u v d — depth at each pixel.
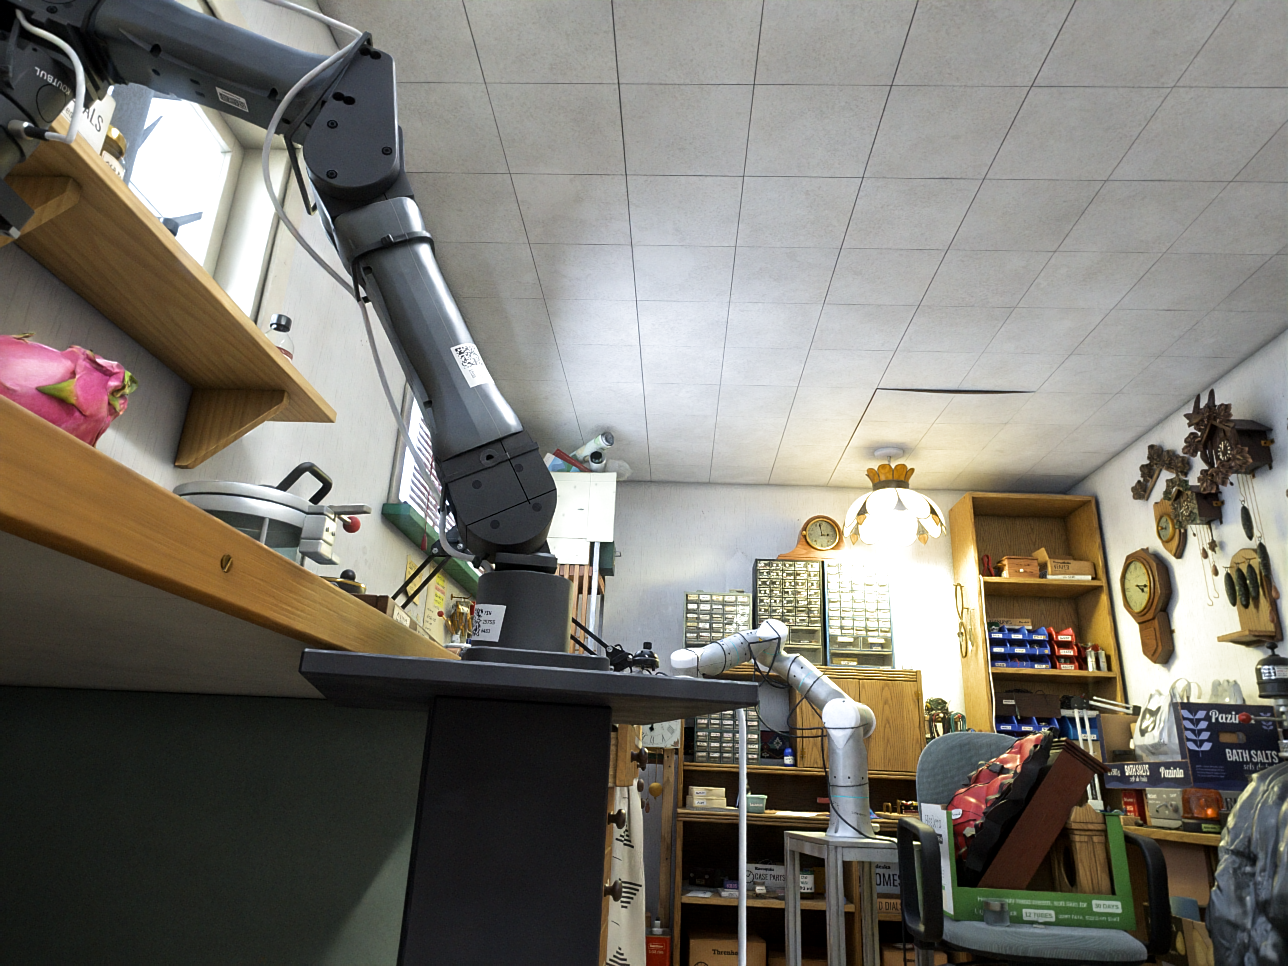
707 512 4.362
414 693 0.456
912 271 2.535
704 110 1.963
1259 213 2.220
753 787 3.864
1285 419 2.751
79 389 0.379
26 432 0.232
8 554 0.274
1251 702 2.875
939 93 1.885
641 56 1.824
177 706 0.819
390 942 0.742
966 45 1.760
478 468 0.530
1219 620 3.058
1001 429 3.604
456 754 0.450
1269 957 1.671
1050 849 2.349
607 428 3.778
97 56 0.610
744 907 0.504
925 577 4.205
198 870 0.768
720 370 3.199
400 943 0.471
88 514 0.258
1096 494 3.996
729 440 3.849
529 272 2.629
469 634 3.004
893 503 3.597
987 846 2.175
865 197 2.227
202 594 0.321
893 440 3.756
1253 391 2.910
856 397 3.368
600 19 1.739
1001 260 2.463
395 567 2.301
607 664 0.447
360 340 2.010
